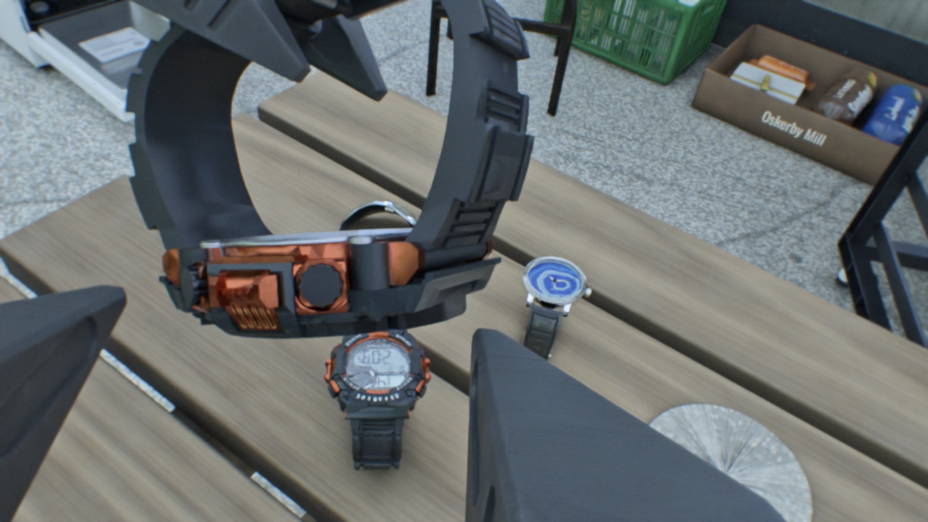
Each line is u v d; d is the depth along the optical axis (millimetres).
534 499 62
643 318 504
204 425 433
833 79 2229
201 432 442
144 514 368
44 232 502
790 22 2260
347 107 648
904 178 1423
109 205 528
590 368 463
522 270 521
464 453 410
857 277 1533
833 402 462
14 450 83
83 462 384
